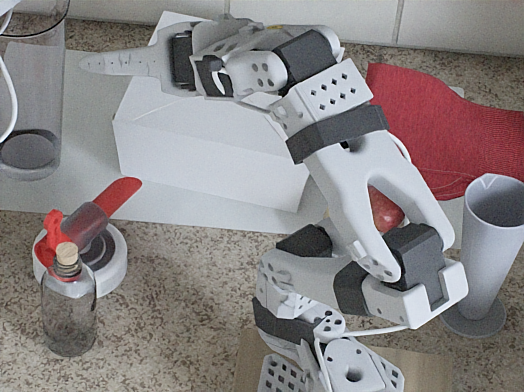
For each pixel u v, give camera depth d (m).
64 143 1.259
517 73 1.358
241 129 1.185
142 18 1.362
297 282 0.973
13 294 1.146
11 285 1.152
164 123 1.184
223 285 1.166
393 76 1.302
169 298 1.153
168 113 1.192
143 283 1.162
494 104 1.328
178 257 1.182
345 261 0.957
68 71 1.320
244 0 1.340
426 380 1.094
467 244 1.090
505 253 1.080
